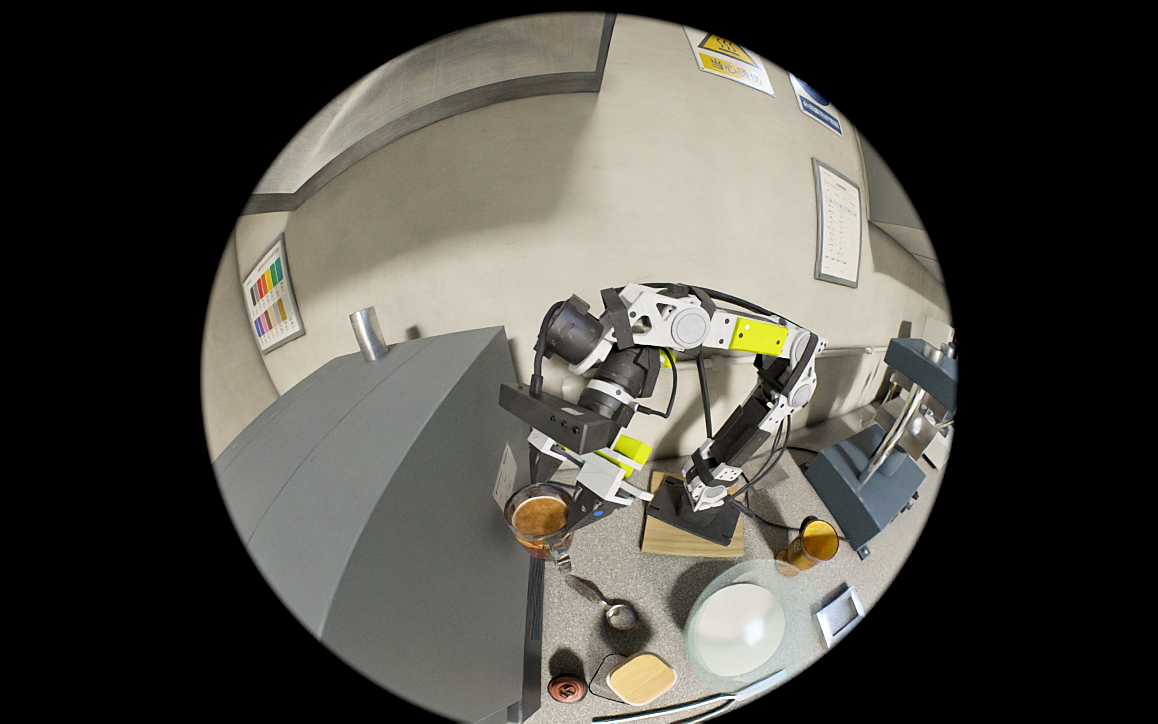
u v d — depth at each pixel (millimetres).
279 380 483
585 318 246
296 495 73
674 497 505
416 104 190
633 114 250
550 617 300
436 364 237
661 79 195
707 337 233
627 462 208
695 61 149
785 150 242
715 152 279
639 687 129
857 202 250
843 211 279
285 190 172
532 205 344
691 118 243
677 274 410
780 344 229
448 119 231
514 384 249
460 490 174
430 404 165
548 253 389
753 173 291
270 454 97
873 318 429
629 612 299
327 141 164
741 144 259
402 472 112
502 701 75
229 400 250
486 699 63
